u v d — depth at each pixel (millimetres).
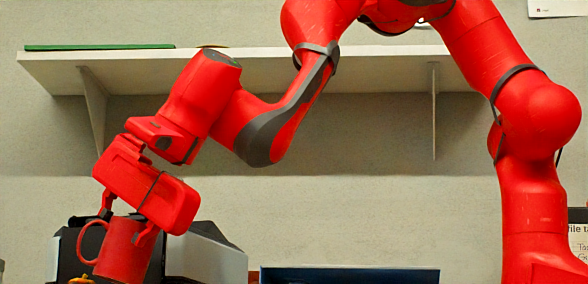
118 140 1975
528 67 2072
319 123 2699
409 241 2605
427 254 2593
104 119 2748
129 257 1909
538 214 2017
